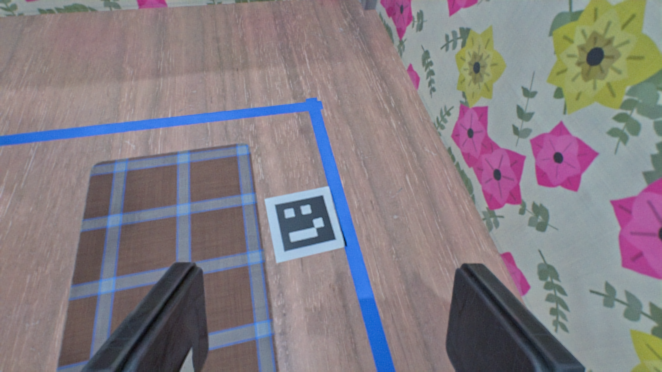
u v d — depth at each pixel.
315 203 0.479
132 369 0.057
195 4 0.712
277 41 0.669
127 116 0.540
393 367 0.376
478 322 0.082
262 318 0.391
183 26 0.673
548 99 0.344
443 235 0.467
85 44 0.624
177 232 0.439
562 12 0.314
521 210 0.406
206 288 0.404
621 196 0.287
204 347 0.095
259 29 0.686
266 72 0.619
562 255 0.357
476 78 0.450
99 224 0.438
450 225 0.477
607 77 0.283
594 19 0.286
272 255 0.435
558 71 0.328
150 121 0.537
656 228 0.264
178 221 0.448
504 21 0.386
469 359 0.086
